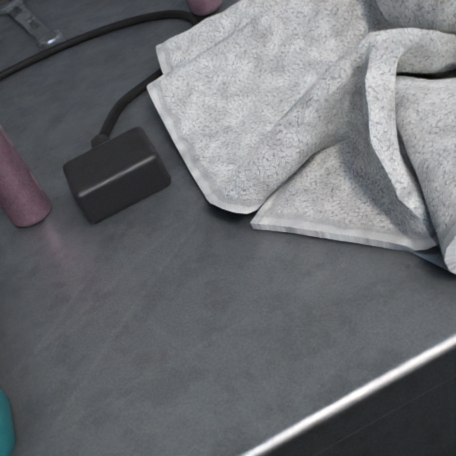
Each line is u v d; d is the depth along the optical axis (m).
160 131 0.436
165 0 0.589
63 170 0.399
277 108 0.394
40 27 0.624
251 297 0.305
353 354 0.265
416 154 0.285
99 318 0.329
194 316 0.308
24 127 0.505
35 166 0.457
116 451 0.270
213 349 0.291
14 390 0.313
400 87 0.312
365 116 0.290
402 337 0.263
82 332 0.326
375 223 0.305
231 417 0.263
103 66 0.536
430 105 0.290
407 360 0.256
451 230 0.254
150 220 0.371
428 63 0.322
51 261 0.375
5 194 0.390
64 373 0.310
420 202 0.282
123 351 0.308
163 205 0.377
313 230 0.315
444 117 0.282
